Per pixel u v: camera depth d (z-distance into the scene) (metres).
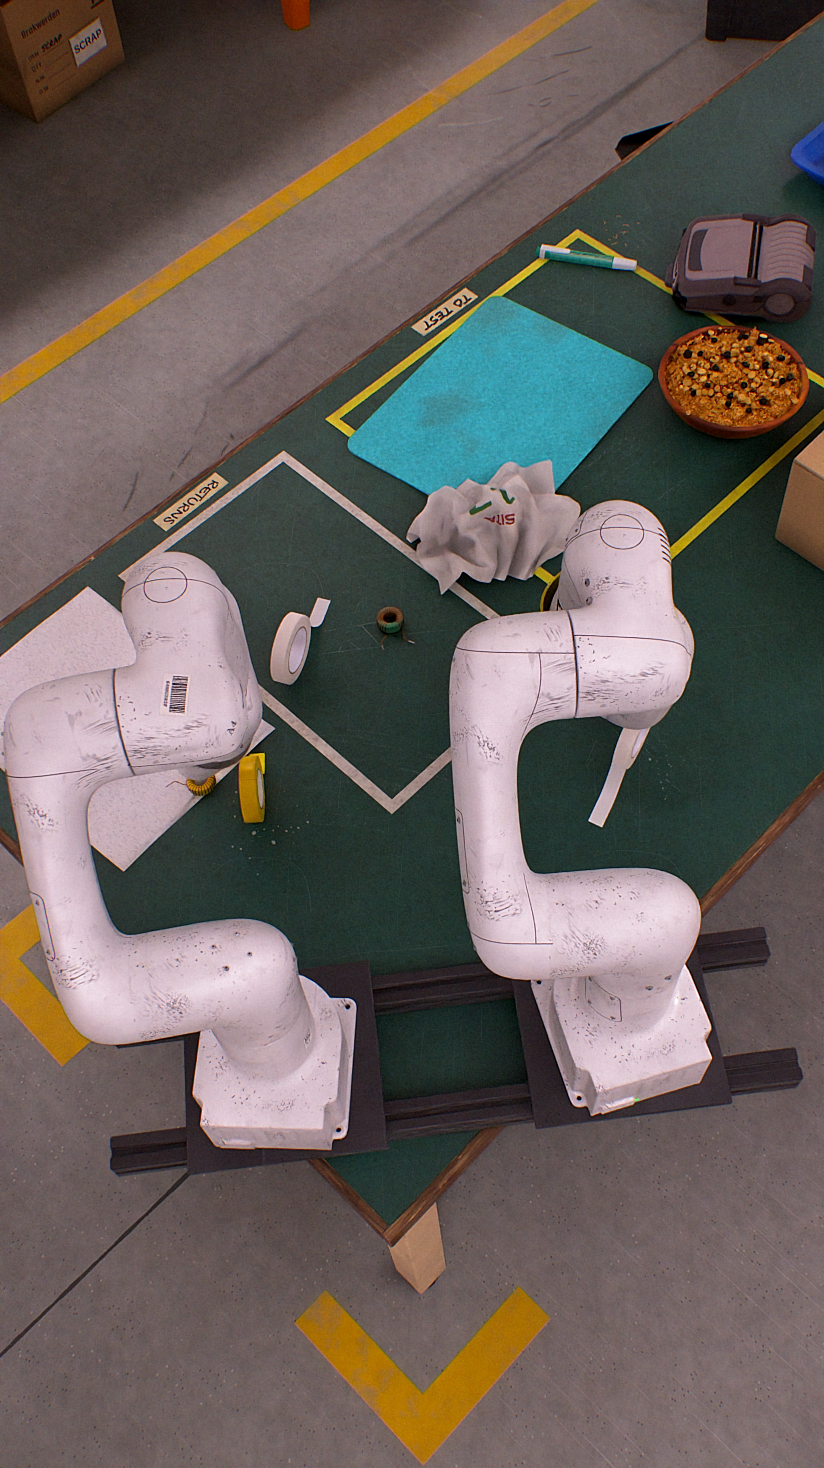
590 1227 1.902
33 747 0.934
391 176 3.021
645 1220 1.904
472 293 1.762
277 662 1.415
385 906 1.340
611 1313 1.845
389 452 1.627
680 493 1.589
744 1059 1.223
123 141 3.106
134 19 3.337
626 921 0.986
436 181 3.009
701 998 1.246
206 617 0.967
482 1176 1.940
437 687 1.465
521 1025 1.238
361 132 3.099
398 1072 1.257
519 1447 1.768
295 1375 1.818
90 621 1.518
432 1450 1.769
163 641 0.953
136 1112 1.999
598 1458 1.759
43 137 3.121
